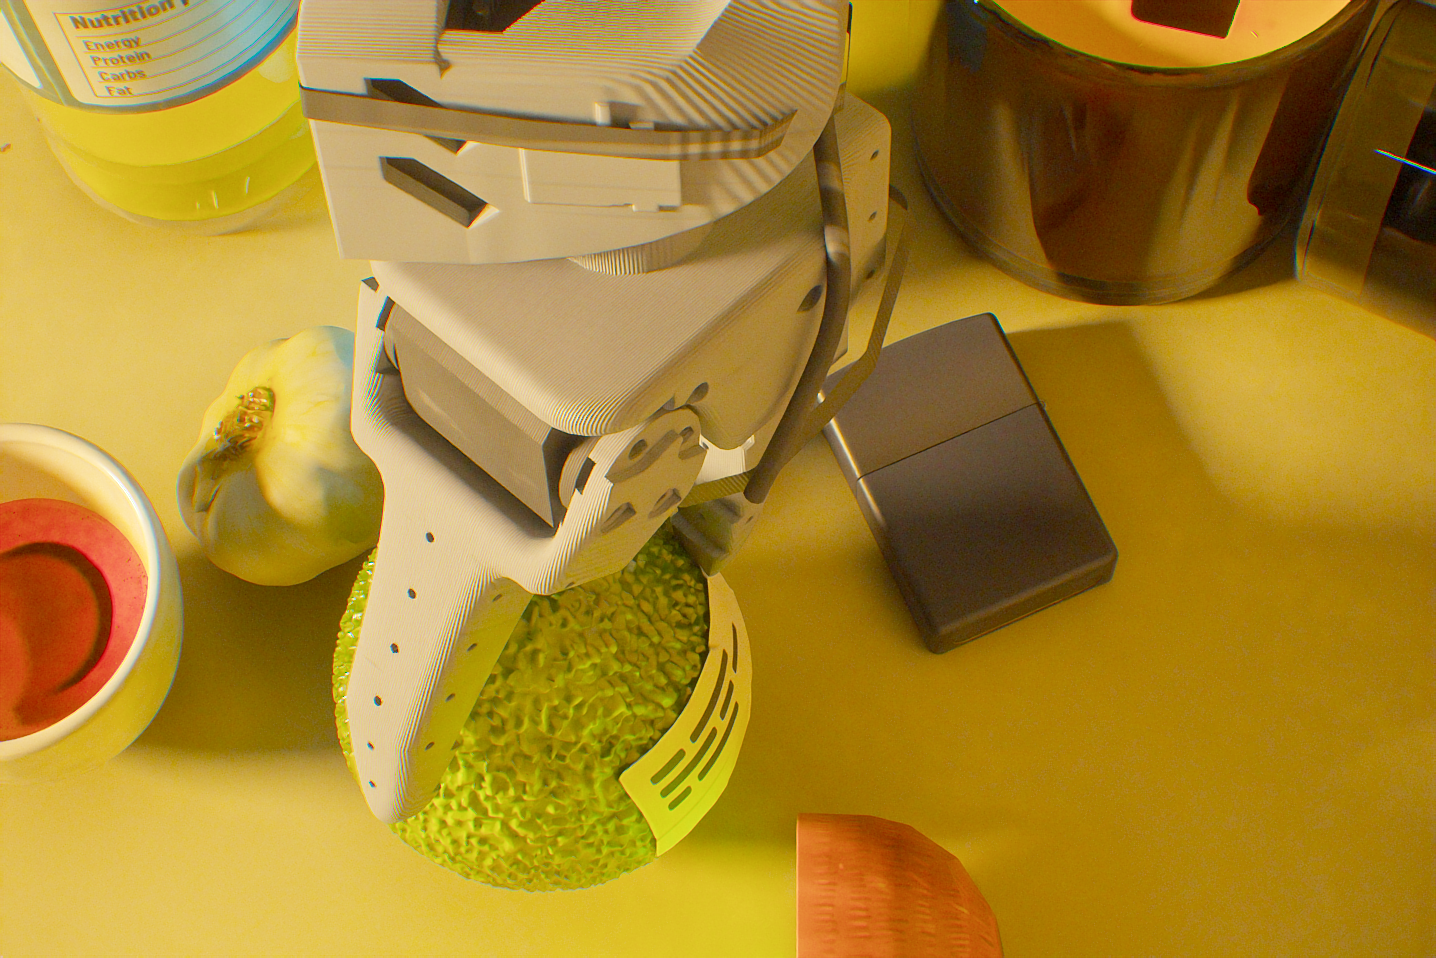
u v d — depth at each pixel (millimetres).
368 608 360
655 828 412
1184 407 487
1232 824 457
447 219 317
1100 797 460
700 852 459
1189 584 474
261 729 471
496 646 362
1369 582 472
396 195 314
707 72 295
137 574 453
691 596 409
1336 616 470
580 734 391
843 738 466
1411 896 451
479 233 319
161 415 495
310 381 456
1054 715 466
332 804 465
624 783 401
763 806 462
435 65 294
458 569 346
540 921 456
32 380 499
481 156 306
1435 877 452
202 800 466
